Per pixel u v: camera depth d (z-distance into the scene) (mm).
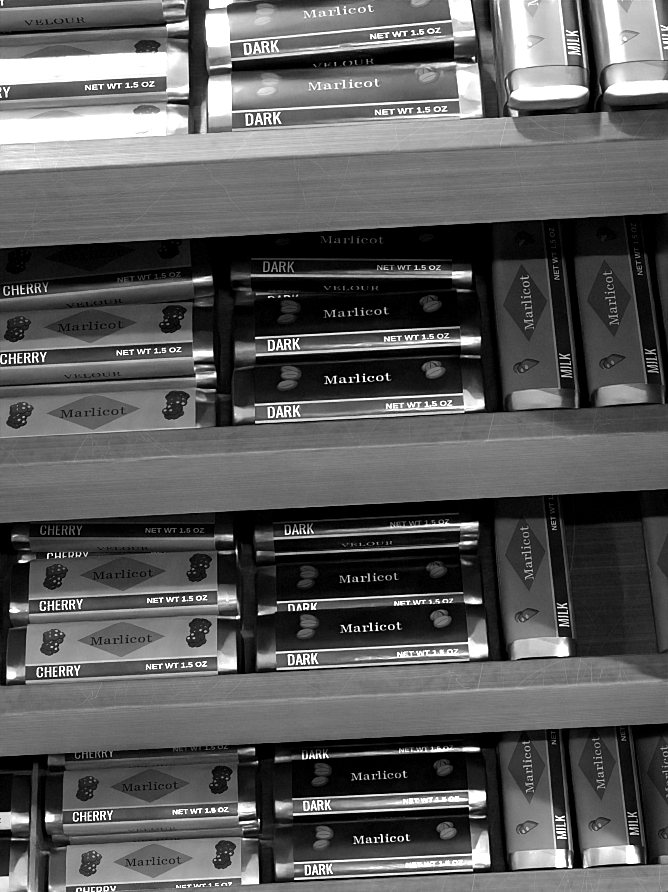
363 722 1114
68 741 1120
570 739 1220
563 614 1105
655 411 1005
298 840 1192
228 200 939
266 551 1152
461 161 922
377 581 1137
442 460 1013
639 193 946
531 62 914
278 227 957
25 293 1052
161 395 1041
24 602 1120
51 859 1212
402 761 1213
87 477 1014
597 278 1043
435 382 1017
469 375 1019
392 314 1036
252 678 1093
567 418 1004
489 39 990
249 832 1221
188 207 942
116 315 1043
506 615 1109
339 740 1239
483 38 990
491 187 938
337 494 1037
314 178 928
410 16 952
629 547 1162
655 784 1220
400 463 1014
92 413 1036
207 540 1136
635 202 952
